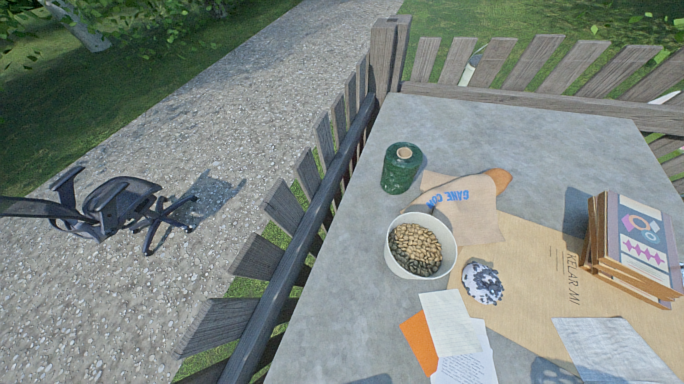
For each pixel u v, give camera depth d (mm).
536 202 494
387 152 459
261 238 368
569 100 671
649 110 614
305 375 358
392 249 389
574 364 326
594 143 575
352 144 690
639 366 315
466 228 454
